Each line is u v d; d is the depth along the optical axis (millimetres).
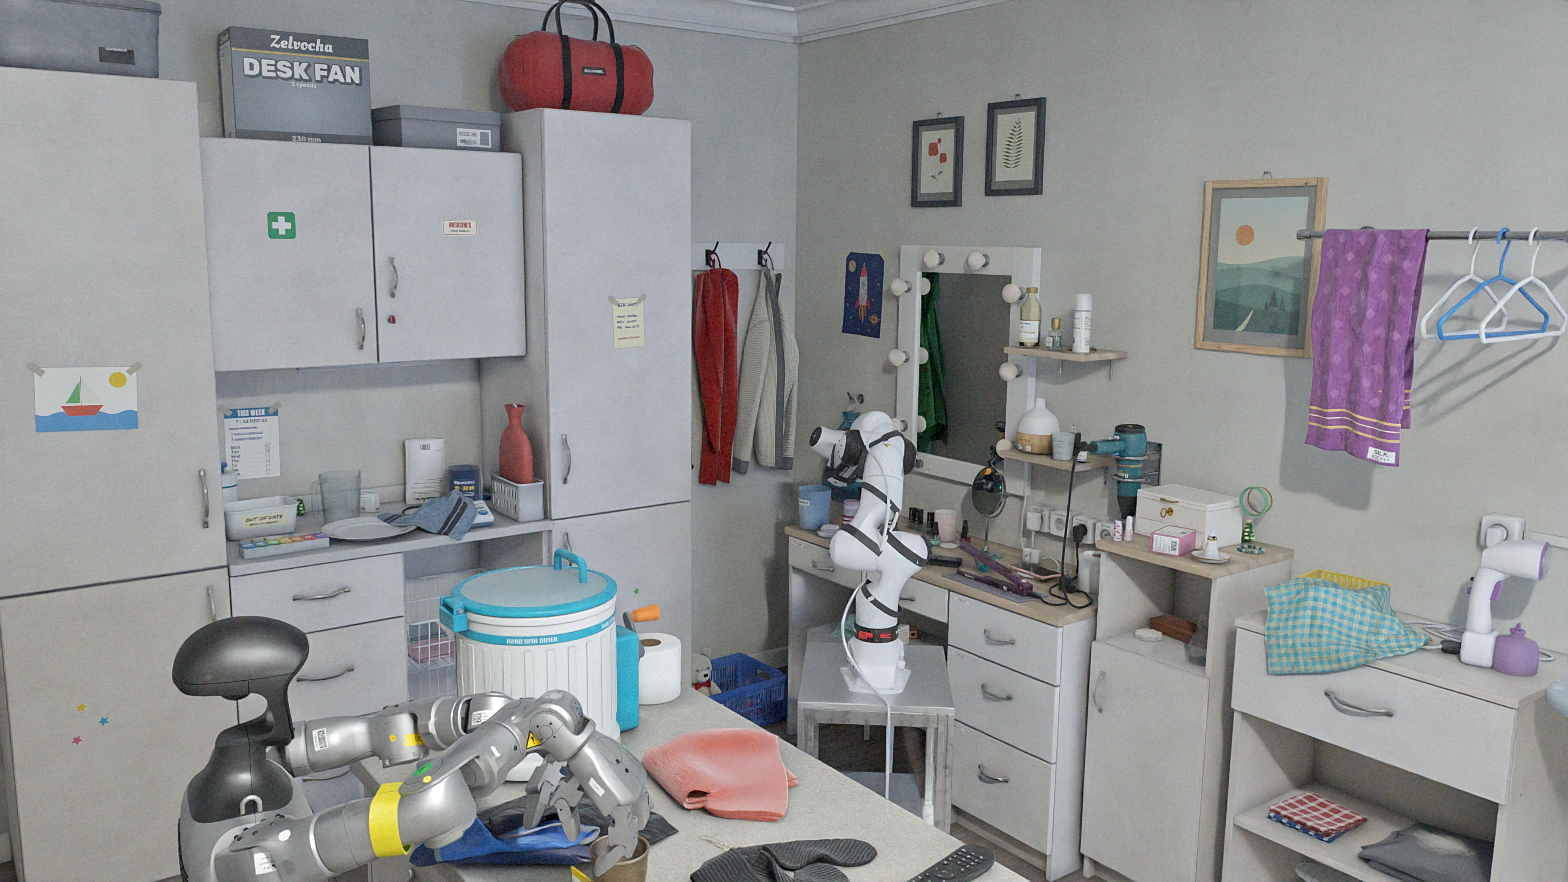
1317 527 3047
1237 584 2966
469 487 3692
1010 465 3831
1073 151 3569
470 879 1573
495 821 1642
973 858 1597
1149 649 3151
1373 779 2972
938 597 3546
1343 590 2705
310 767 1483
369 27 3645
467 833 1645
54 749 2928
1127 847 3180
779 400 4551
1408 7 2760
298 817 1317
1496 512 2696
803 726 3006
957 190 3942
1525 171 2592
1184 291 3303
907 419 4207
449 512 3503
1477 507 2731
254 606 3162
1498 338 2289
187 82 2904
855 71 4328
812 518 4072
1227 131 3156
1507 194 2625
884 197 4260
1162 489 3243
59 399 2834
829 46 4433
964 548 3520
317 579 3250
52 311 2802
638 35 4180
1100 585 3203
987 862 1592
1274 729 2957
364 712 3377
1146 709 3092
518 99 3650
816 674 3185
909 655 3337
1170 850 3069
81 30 2863
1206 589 3306
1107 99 3454
